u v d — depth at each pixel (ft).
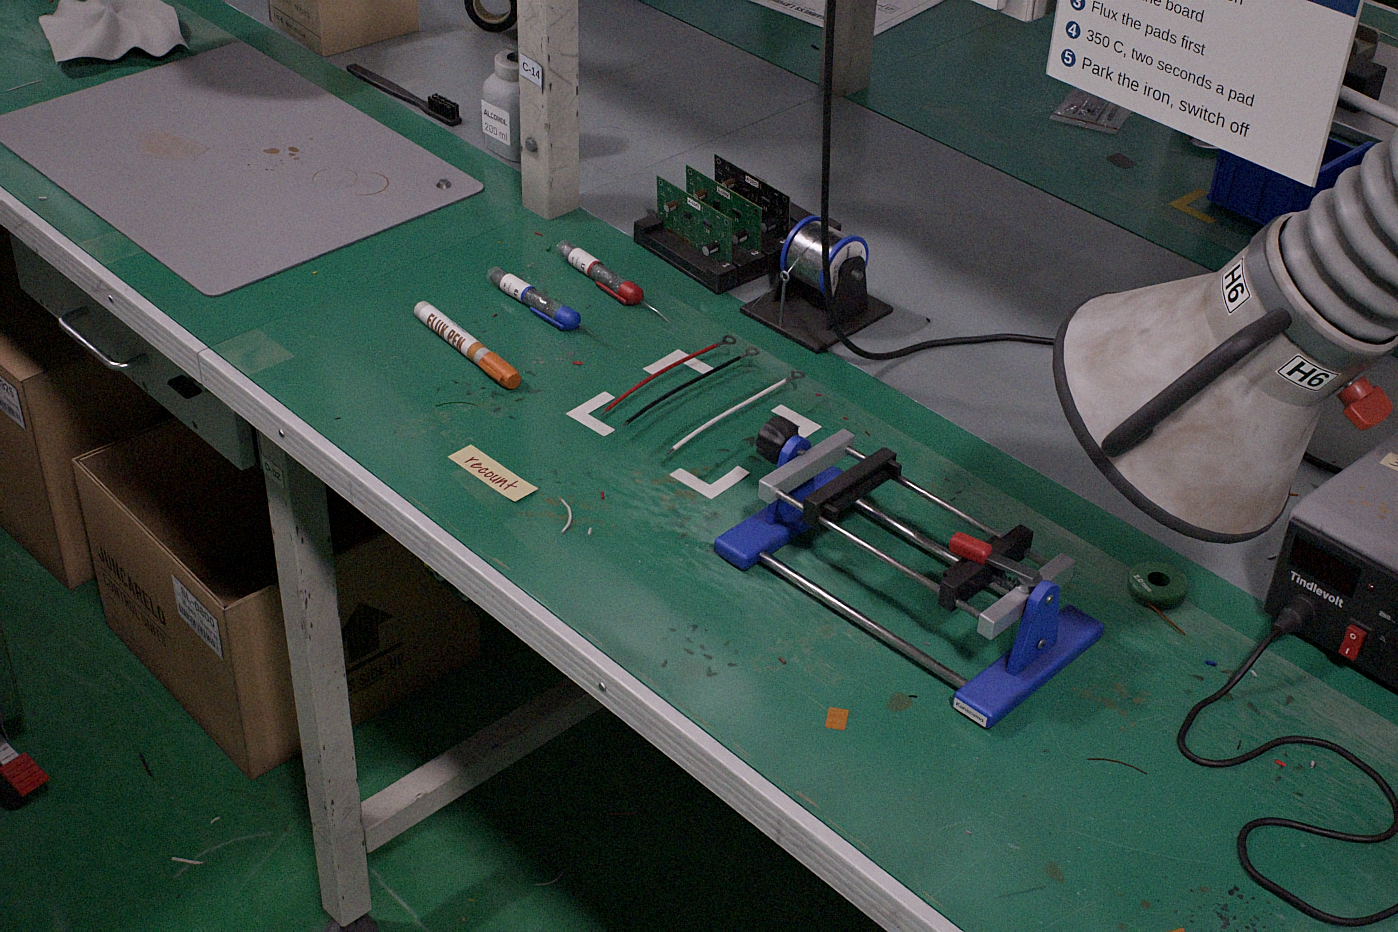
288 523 5.439
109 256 5.336
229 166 5.765
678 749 3.949
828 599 4.196
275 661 7.033
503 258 5.406
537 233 5.518
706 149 5.997
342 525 8.425
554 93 5.361
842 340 4.910
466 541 4.378
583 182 5.793
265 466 5.387
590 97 6.265
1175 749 3.918
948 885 3.603
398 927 6.730
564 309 5.098
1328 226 3.152
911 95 6.359
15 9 6.650
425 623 7.521
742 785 3.818
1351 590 4.023
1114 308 3.510
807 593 4.274
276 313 5.130
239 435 5.484
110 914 6.730
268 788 7.241
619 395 4.876
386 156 5.854
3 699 6.827
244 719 7.071
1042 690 4.046
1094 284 5.417
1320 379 3.260
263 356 4.960
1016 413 4.882
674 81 6.386
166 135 5.912
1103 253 5.561
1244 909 3.582
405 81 6.311
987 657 4.124
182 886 6.843
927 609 4.245
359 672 7.390
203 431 5.646
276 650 7.008
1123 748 3.915
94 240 5.403
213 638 6.911
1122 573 4.372
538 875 6.945
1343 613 4.068
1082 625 4.136
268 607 6.870
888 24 6.807
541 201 5.574
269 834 7.056
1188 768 3.876
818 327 5.138
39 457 7.671
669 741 3.963
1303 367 3.238
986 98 6.361
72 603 8.050
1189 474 3.370
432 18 6.726
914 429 4.803
